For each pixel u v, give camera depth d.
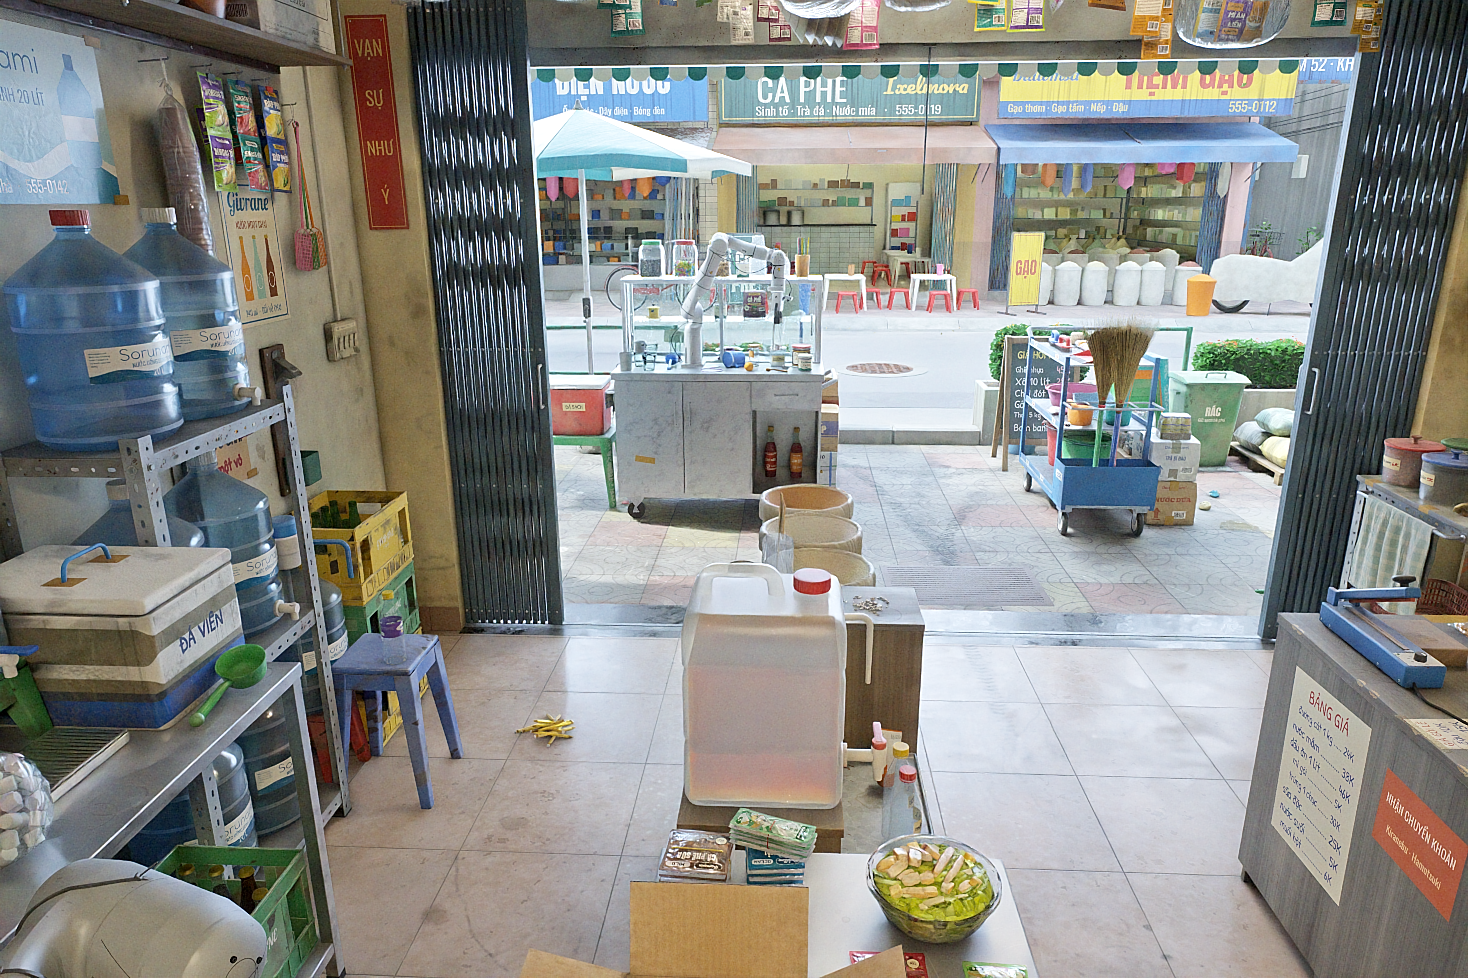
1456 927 1.687
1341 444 3.626
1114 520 5.349
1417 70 3.270
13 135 1.985
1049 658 3.741
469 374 3.734
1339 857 2.046
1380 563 3.156
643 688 3.523
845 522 3.096
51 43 2.083
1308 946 2.164
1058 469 5.049
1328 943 2.084
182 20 2.229
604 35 3.446
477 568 3.974
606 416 5.616
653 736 3.207
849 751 1.679
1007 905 1.352
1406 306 3.467
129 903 0.885
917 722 2.377
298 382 3.148
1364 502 3.408
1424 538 2.953
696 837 1.402
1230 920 2.377
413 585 3.381
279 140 2.915
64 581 1.738
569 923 2.377
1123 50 3.415
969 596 4.314
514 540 3.928
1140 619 4.084
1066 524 5.054
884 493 5.861
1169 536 5.091
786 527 3.110
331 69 3.345
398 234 3.545
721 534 5.151
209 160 2.604
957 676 3.602
